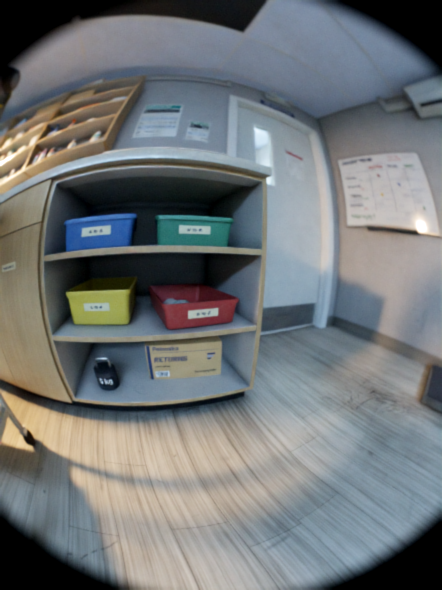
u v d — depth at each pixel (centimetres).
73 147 49.3
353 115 74.8
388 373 75.1
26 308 33.3
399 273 98.5
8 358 27.1
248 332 72.5
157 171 48.3
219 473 36.7
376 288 123.8
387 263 110.1
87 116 47.5
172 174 52.3
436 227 48.0
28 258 31.5
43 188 28.1
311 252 156.7
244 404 74.3
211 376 78.7
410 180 58.1
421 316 74.9
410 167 50.2
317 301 169.2
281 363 109.3
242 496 25.8
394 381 64.6
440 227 43.7
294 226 145.2
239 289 78.2
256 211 63.3
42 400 40.2
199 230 61.5
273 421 62.2
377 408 50.9
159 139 87.7
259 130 118.7
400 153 52.2
